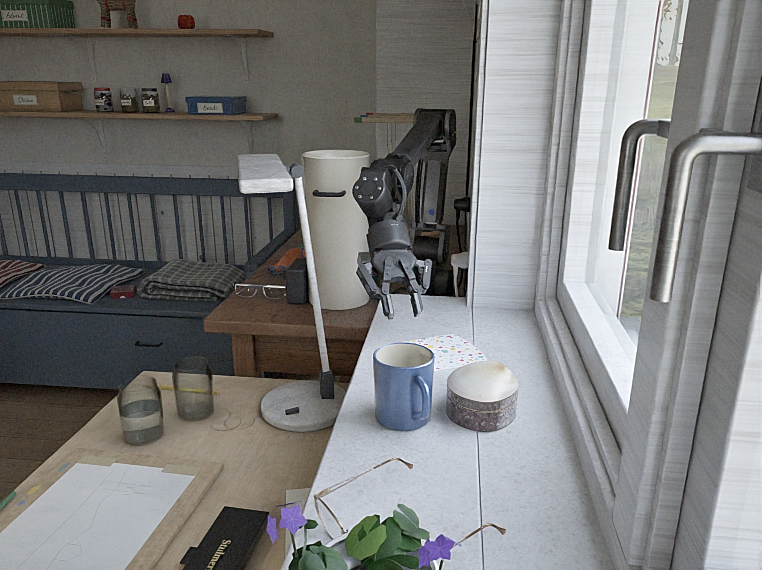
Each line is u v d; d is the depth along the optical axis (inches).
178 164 117.66
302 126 112.70
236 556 32.68
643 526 20.82
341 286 55.24
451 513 25.94
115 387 105.49
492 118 44.22
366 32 106.43
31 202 123.63
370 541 18.74
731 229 17.04
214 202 119.19
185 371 102.92
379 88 86.33
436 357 40.10
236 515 35.69
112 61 113.04
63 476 39.84
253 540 33.82
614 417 28.53
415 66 84.88
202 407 48.81
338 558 17.75
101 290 104.94
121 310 100.04
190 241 122.30
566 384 33.89
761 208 15.64
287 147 114.22
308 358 55.93
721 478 17.43
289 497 38.41
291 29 107.70
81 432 45.38
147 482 39.26
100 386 105.77
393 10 83.00
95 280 107.84
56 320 102.70
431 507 26.29
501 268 47.59
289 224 115.94
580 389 32.39
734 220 17.12
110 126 116.88
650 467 20.11
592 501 26.74
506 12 41.98
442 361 39.55
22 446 96.52
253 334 53.44
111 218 122.71
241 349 55.77
